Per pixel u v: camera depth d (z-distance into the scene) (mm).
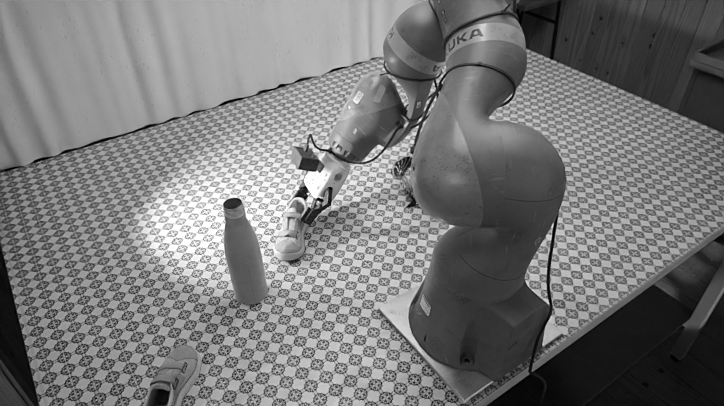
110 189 1468
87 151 1618
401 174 1448
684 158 1549
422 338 1035
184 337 1081
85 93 1573
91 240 1309
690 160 1541
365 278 1200
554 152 819
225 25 1707
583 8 3228
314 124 1723
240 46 1764
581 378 1748
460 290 933
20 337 1821
